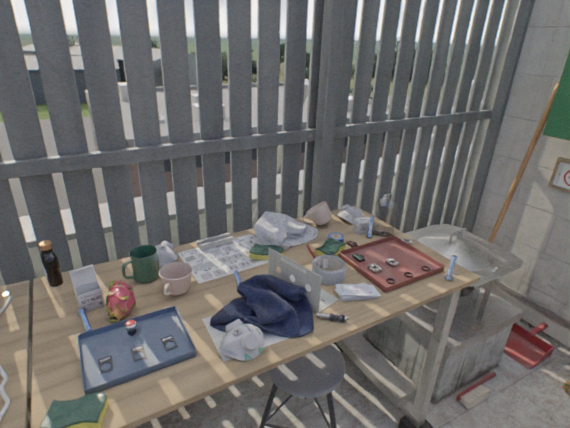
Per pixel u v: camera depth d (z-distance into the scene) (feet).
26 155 3.924
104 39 3.872
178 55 4.270
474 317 5.872
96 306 3.568
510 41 6.726
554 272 6.898
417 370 6.000
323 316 3.496
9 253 4.196
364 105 5.833
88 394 2.644
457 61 6.449
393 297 3.845
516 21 6.582
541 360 6.555
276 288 3.585
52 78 3.783
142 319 3.422
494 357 6.314
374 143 6.234
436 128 6.853
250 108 4.936
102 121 4.149
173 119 4.511
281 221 4.795
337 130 5.637
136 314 3.520
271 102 5.050
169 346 3.159
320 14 4.915
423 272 4.240
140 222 7.493
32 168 3.908
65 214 7.625
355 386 6.033
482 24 6.405
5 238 4.120
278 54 4.843
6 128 3.755
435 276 4.199
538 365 6.517
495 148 7.417
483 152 7.541
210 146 4.761
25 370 2.919
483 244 6.136
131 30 3.957
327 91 5.055
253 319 3.320
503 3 6.459
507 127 7.144
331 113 5.222
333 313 3.603
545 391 6.040
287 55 4.907
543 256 7.013
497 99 7.111
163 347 3.148
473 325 5.708
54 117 3.917
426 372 4.845
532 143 6.527
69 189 4.246
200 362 3.033
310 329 3.348
